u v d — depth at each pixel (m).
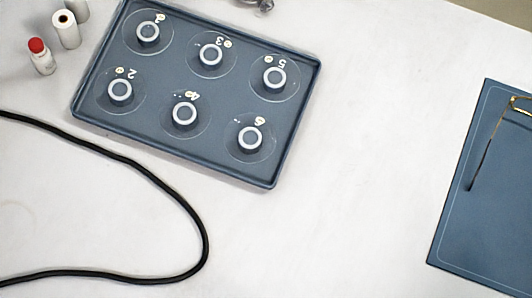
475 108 1.069
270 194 1.019
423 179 1.034
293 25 1.098
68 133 1.035
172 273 0.982
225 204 1.013
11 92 1.051
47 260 0.981
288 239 1.001
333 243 1.002
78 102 1.043
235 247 0.995
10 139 1.030
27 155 1.024
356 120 1.057
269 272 0.987
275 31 1.094
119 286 0.974
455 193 1.026
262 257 0.993
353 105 1.063
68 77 1.061
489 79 1.080
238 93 1.058
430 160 1.042
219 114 1.048
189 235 0.998
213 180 1.022
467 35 1.104
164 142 1.032
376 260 0.997
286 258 0.993
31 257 0.981
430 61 1.089
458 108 1.068
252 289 0.979
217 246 0.995
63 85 1.057
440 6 1.117
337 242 1.002
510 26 1.111
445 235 1.008
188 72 1.065
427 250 1.003
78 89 1.056
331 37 1.095
